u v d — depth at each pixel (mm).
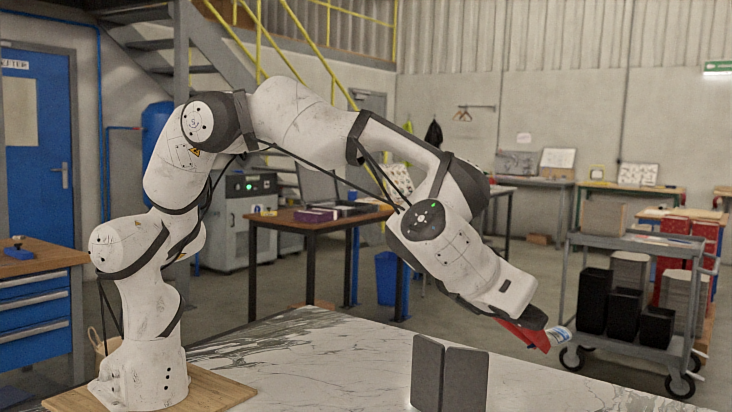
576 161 7727
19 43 4481
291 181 7355
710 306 4585
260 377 1313
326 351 1481
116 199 5326
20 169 4583
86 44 4939
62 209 4900
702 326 3806
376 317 4472
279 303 4740
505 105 8226
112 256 1024
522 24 8021
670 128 7050
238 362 1392
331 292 5113
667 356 3221
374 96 8733
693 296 3100
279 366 1378
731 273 6422
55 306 2452
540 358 3763
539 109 7952
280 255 6336
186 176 1043
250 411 1155
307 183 3967
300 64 7267
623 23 7260
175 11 4211
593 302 3555
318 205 3940
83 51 4923
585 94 7586
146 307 1103
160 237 1091
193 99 924
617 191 6935
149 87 5494
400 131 887
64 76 4798
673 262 4363
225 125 913
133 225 1061
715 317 4782
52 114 4748
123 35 5150
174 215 1114
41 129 4687
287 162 7254
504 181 7744
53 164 4797
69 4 4783
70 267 2489
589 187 7118
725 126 6721
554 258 6882
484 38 8319
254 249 3709
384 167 4974
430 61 8891
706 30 6778
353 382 1305
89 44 4961
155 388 1125
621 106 7347
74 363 2549
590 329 3582
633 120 7281
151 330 1114
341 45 9838
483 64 8364
